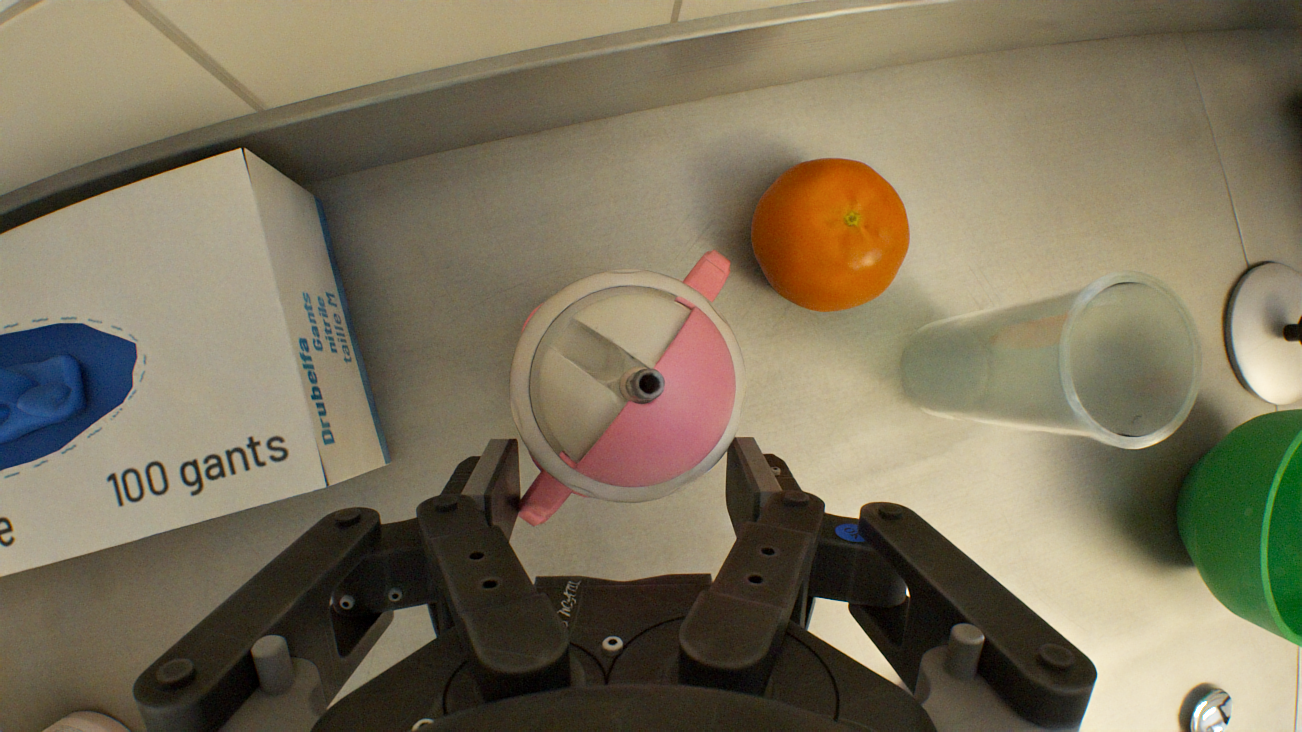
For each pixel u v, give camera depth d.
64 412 0.204
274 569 0.109
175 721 0.077
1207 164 0.320
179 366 0.204
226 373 0.205
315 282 0.243
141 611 0.262
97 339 0.217
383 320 0.276
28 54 0.141
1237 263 0.321
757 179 0.294
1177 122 0.319
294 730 0.084
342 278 0.275
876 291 0.258
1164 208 0.316
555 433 0.138
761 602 0.096
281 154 0.238
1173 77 0.319
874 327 0.298
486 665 0.079
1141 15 0.288
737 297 0.292
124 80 0.172
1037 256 0.307
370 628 0.124
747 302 0.292
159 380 0.203
